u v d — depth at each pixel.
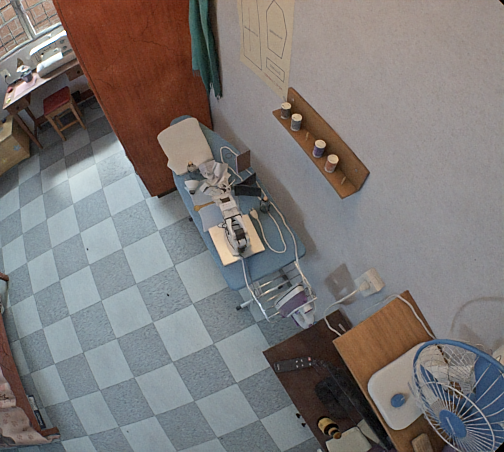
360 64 0.497
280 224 1.194
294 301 1.075
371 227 0.764
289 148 1.011
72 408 1.551
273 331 1.816
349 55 0.508
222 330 1.824
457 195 0.432
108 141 2.490
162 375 1.697
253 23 0.752
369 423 0.747
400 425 0.527
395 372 0.589
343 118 0.650
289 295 0.891
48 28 1.805
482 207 0.384
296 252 1.138
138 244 2.073
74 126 2.610
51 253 2.048
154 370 1.709
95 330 1.810
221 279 1.964
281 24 0.640
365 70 0.494
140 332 1.815
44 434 1.276
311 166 0.928
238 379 1.690
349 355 0.645
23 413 1.191
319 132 0.756
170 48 1.172
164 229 2.118
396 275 0.739
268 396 1.638
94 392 1.620
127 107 1.351
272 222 1.198
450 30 0.274
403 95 0.443
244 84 1.073
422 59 0.357
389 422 0.536
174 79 1.350
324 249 1.151
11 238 2.106
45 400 1.553
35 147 2.533
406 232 0.626
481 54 0.252
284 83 0.805
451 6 0.244
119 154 2.418
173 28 1.081
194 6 0.893
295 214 1.273
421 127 0.444
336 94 0.623
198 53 1.123
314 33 0.558
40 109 2.486
